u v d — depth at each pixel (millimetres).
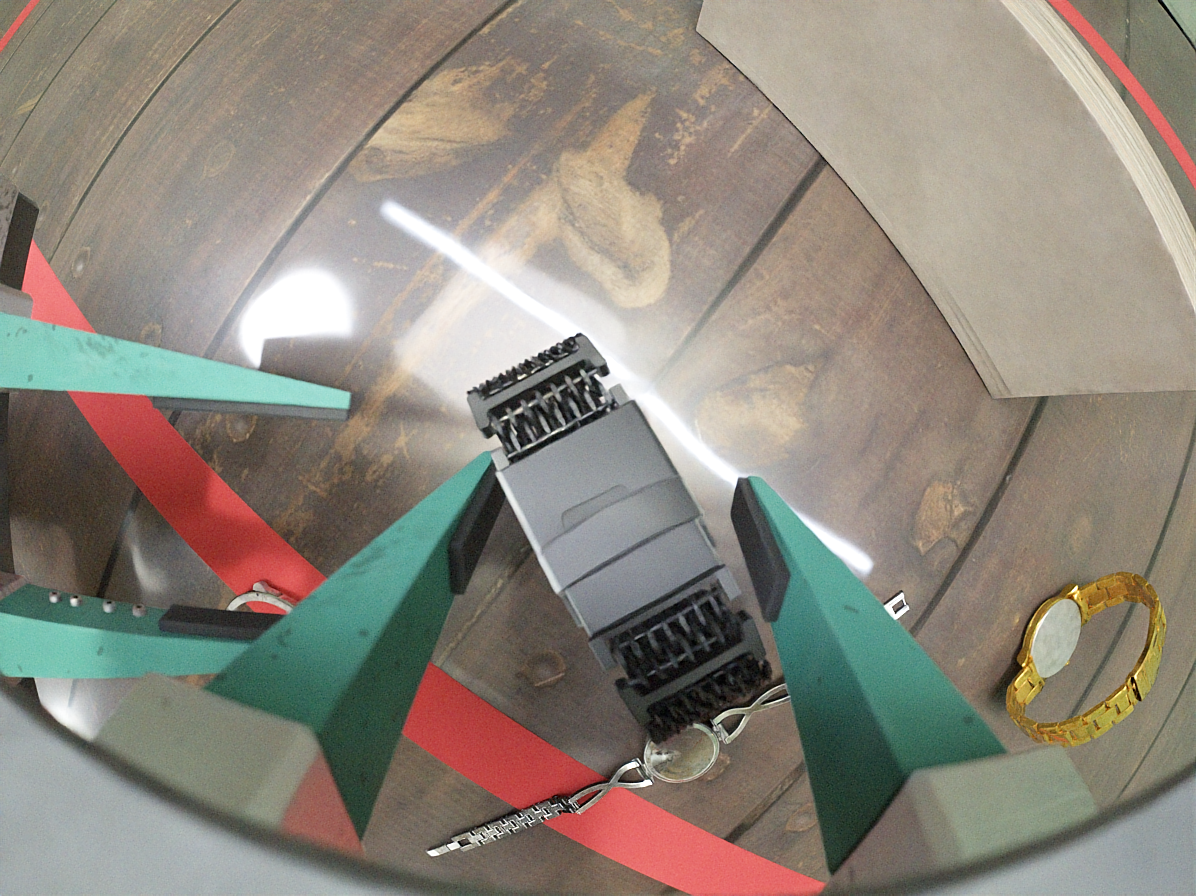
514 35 168
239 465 169
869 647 51
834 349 172
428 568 64
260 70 166
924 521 174
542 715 173
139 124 165
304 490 170
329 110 167
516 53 168
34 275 165
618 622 76
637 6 168
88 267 166
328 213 168
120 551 169
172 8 163
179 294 168
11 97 160
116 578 169
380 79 167
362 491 170
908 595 174
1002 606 175
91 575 169
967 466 173
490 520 90
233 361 169
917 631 174
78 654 59
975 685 176
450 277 169
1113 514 176
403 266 169
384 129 168
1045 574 175
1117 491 175
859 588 63
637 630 78
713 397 171
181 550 170
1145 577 177
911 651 50
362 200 168
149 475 169
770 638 173
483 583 172
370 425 170
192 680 171
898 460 173
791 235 171
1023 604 175
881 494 173
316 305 169
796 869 176
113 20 162
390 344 170
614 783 170
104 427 168
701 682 80
